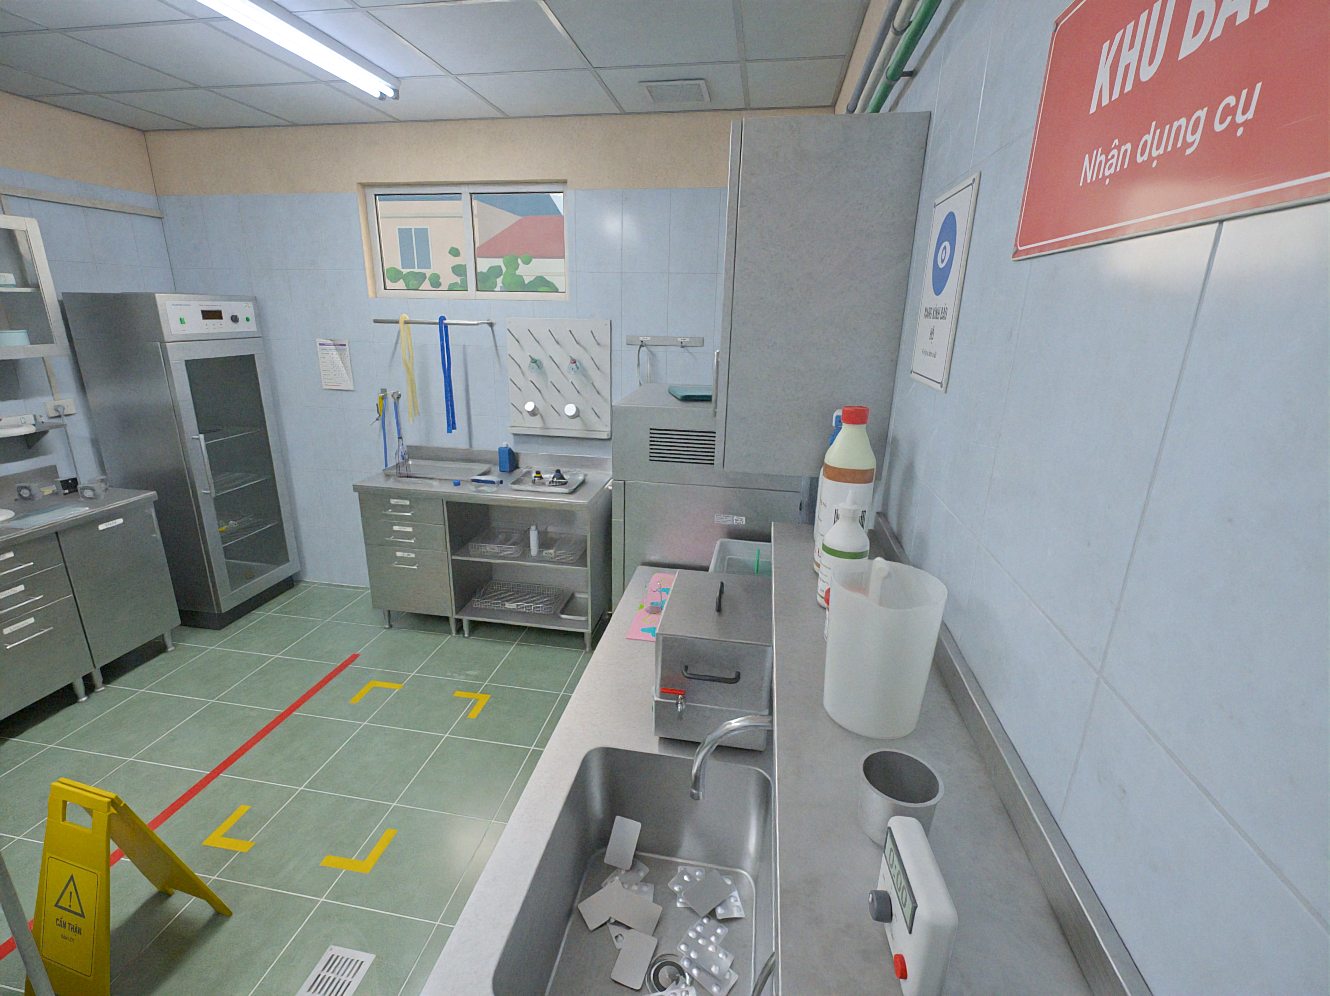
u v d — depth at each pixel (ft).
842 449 2.882
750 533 7.251
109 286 10.997
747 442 3.910
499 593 12.056
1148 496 1.221
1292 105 0.921
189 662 10.539
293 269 11.644
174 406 10.259
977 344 2.266
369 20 6.739
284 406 12.532
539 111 9.805
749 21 6.593
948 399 2.572
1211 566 1.038
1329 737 0.809
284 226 11.429
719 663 4.200
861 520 2.918
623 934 4.002
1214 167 1.076
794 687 2.168
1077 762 1.407
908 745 1.889
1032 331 1.805
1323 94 0.869
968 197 2.448
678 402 7.279
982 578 2.054
